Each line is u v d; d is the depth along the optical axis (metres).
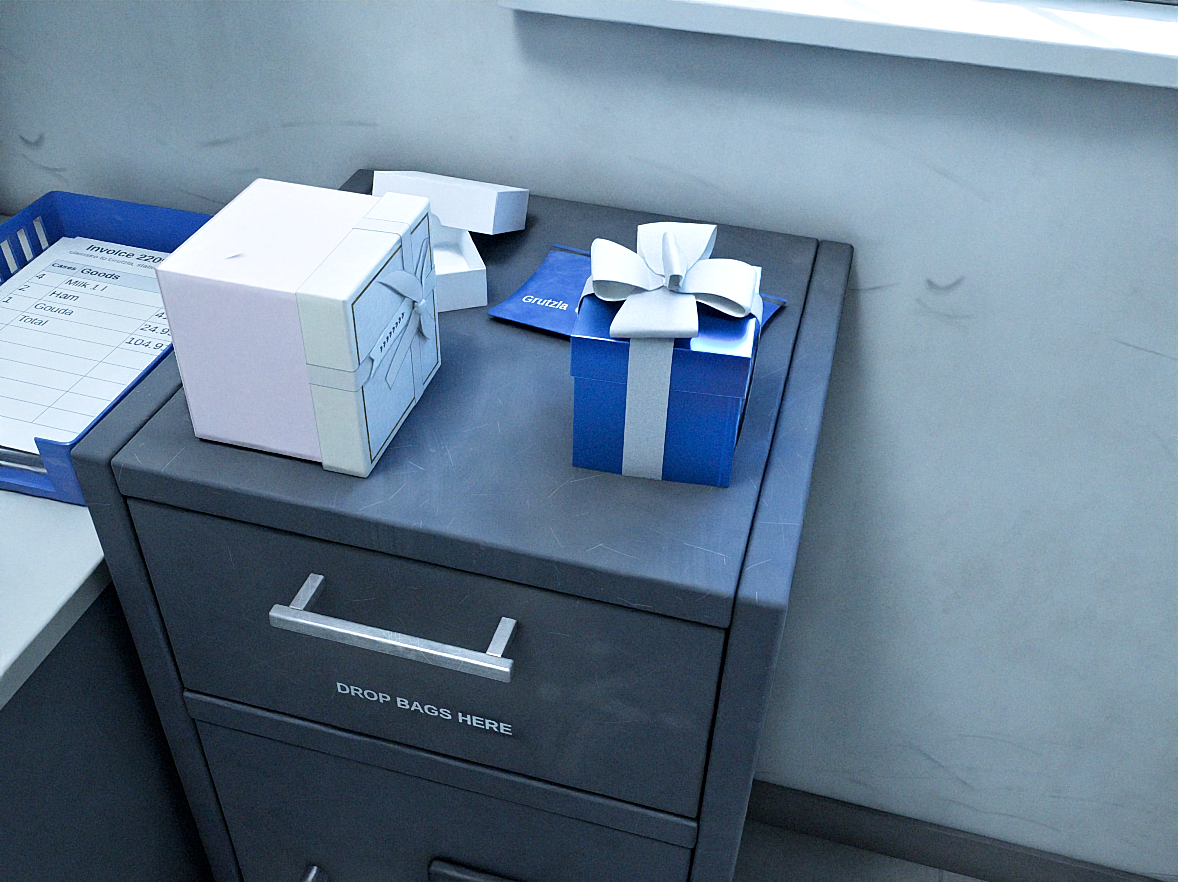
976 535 1.112
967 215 0.917
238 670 0.810
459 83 0.967
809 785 1.422
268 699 0.822
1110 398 0.983
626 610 0.661
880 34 0.821
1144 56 0.784
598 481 0.700
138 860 0.940
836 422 1.075
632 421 0.674
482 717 0.764
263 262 0.648
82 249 1.087
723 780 0.731
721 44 0.887
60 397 0.902
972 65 0.846
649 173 0.970
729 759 0.716
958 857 1.413
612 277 0.653
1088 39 0.798
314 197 0.713
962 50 0.813
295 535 0.702
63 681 0.792
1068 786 1.295
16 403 0.894
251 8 0.977
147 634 0.809
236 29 0.993
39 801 0.792
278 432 0.694
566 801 0.795
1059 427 1.014
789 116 0.907
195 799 0.942
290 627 0.691
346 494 0.684
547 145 0.980
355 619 0.736
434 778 0.823
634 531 0.665
